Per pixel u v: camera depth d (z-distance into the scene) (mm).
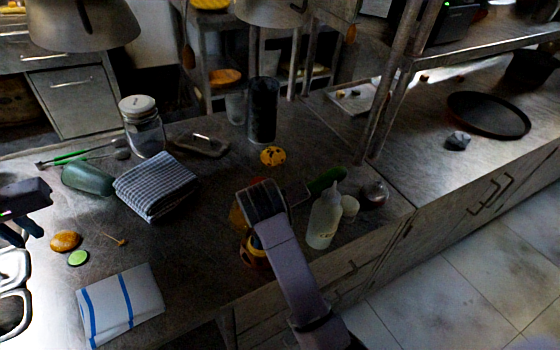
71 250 711
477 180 1043
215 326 953
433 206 996
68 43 479
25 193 520
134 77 2241
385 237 948
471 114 1308
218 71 2396
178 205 830
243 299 682
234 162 969
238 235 782
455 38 862
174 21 2359
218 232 782
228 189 888
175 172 831
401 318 1531
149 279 664
